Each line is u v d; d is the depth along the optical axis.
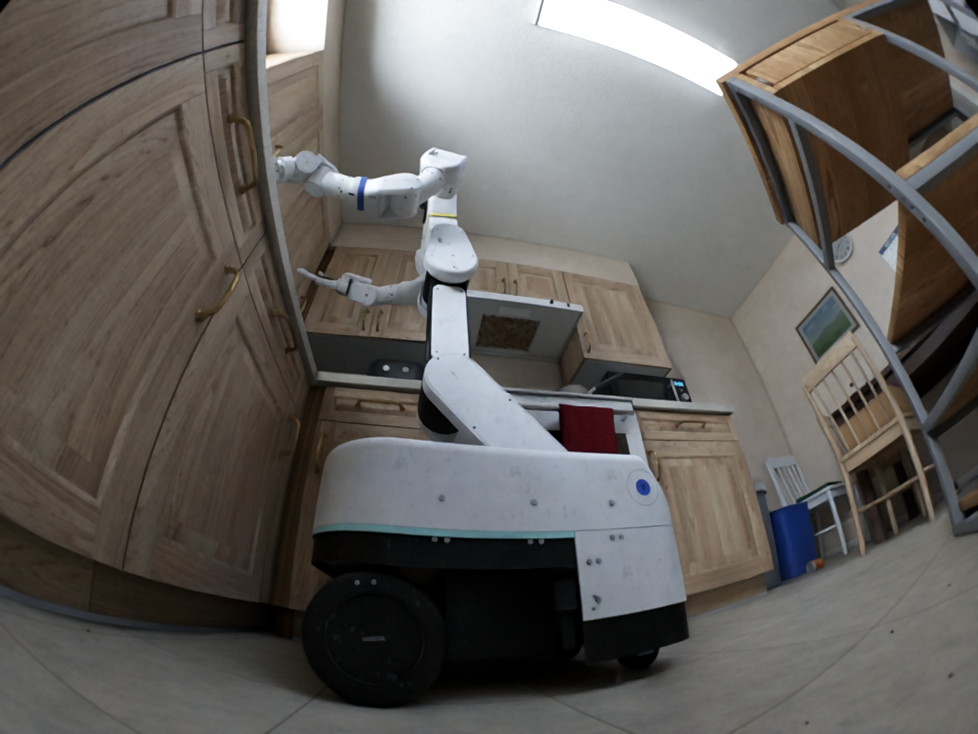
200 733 0.121
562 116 1.807
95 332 0.276
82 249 0.227
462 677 0.543
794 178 0.587
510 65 1.553
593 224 2.444
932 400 1.092
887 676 0.084
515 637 0.500
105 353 0.299
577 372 2.088
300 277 1.719
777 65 0.404
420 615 0.395
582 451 1.189
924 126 0.345
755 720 0.144
